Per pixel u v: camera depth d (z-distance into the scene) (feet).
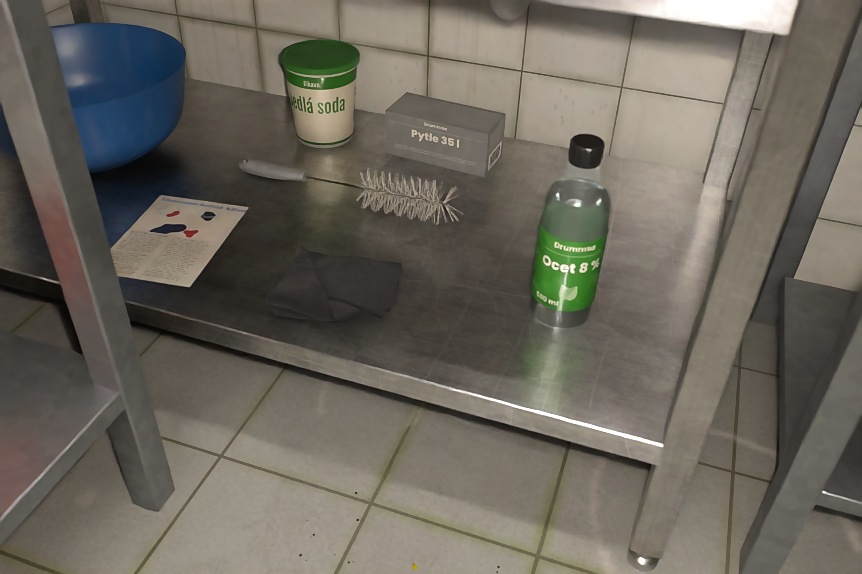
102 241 2.312
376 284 2.968
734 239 1.960
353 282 2.973
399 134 3.773
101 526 2.920
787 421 2.717
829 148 3.342
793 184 1.831
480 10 3.798
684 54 3.599
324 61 3.680
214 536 2.900
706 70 3.608
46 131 2.009
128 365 2.574
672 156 3.900
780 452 2.665
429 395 2.666
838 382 2.222
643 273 3.148
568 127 3.995
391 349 2.755
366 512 3.001
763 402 3.518
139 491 2.922
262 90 4.488
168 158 3.770
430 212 3.332
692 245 3.314
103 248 2.324
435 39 3.960
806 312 3.191
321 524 2.953
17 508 2.240
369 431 3.320
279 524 2.948
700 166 3.882
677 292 3.057
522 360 2.729
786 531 2.623
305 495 3.054
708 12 1.628
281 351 2.791
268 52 4.329
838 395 2.247
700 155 3.849
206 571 2.787
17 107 1.981
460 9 3.828
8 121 2.020
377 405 3.438
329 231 3.321
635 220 3.454
